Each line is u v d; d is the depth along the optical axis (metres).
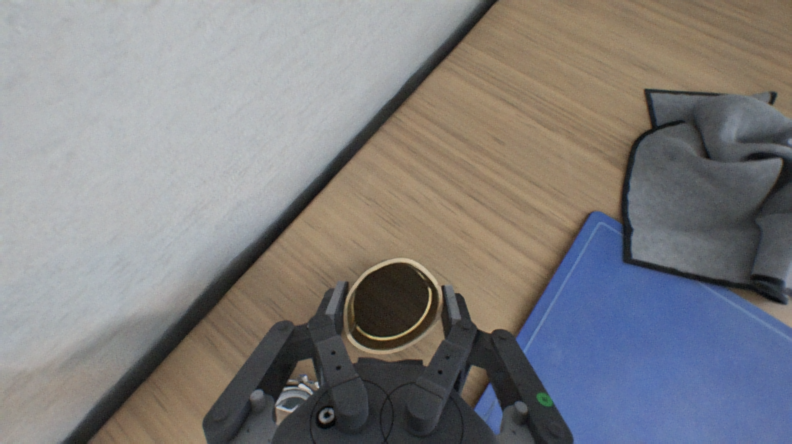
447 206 0.253
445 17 0.294
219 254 0.225
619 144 0.271
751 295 0.226
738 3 0.327
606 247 0.233
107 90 0.111
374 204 0.254
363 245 0.243
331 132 0.250
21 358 0.146
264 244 0.270
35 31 0.089
